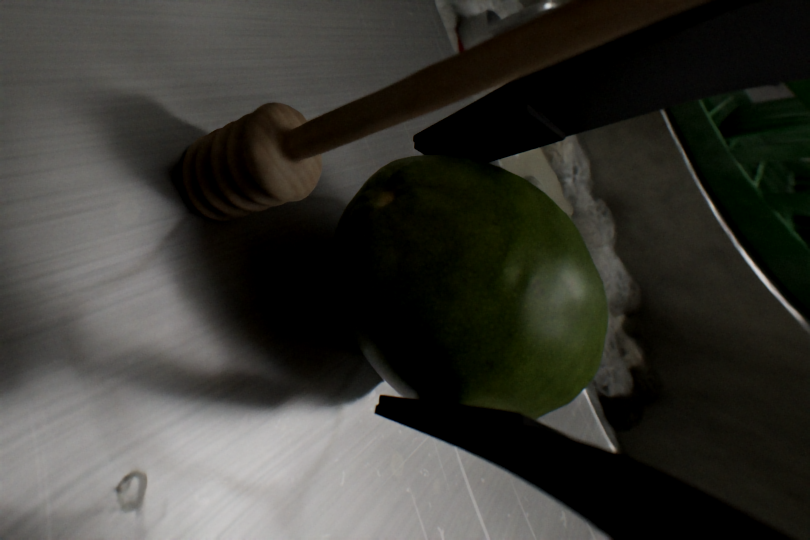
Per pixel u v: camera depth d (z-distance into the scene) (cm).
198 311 10.8
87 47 11.4
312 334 12.5
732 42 8.5
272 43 15.5
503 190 10.6
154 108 12.0
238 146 10.4
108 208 10.4
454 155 12.0
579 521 16.5
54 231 9.6
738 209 49.4
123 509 8.6
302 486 10.8
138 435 9.1
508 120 11.5
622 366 40.0
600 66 9.7
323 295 13.2
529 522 15.0
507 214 10.0
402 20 21.3
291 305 12.4
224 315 11.2
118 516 8.5
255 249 12.3
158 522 8.8
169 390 9.8
